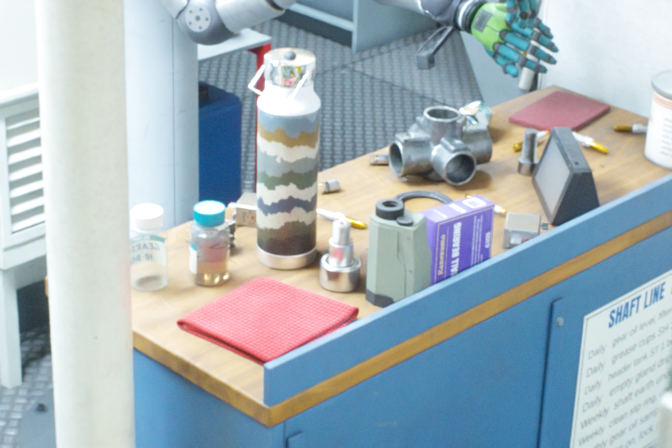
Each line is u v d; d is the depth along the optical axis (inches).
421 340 78.01
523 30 100.16
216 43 98.90
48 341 141.81
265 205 82.06
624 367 92.67
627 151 97.88
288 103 78.83
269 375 70.99
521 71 184.19
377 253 78.86
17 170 126.79
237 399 73.16
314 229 83.17
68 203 69.18
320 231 87.18
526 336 84.44
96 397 73.17
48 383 135.73
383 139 183.27
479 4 103.46
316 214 83.08
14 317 132.51
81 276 70.56
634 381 94.04
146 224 79.32
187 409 76.55
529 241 82.42
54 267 71.03
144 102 112.31
